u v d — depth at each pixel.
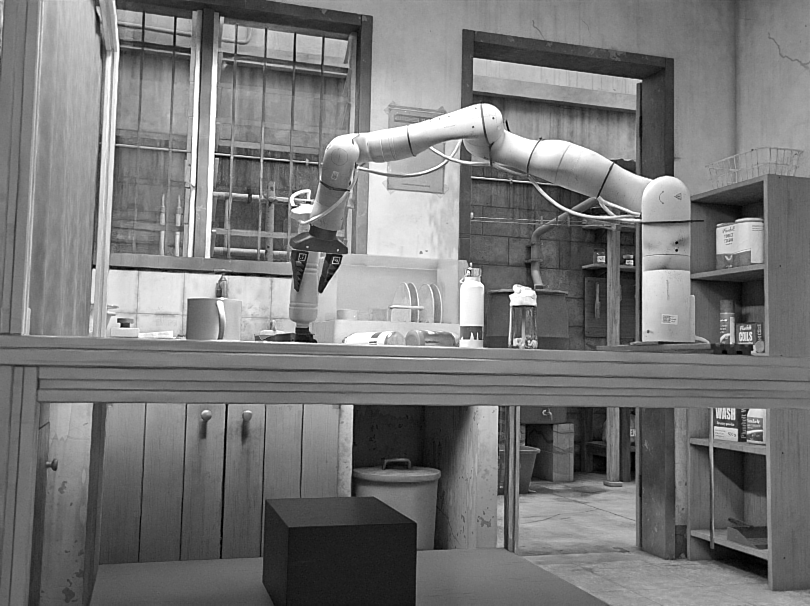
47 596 2.308
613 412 5.563
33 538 2.001
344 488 2.561
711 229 3.574
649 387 0.955
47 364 0.775
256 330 3.035
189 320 1.424
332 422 2.544
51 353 0.776
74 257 1.683
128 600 1.881
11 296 0.771
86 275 1.940
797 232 3.135
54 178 1.372
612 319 5.606
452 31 3.340
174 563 2.225
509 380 0.909
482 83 6.352
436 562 2.297
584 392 0.941
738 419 3.366
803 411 3.090
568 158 1.796
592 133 6.686
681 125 3.618
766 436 3.058
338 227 1.970
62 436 2.344
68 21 1.433
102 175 2.246
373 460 3.135
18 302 0.771
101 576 2.081
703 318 3.534
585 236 6.440
